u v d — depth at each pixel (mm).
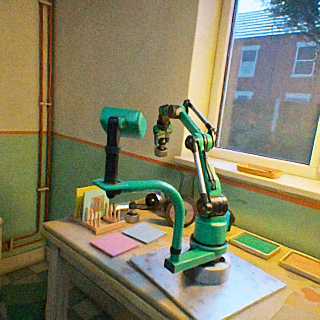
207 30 1427
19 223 2303
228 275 867
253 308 777
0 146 2095
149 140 1618
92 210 1128
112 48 1766
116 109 648
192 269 847
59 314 1208
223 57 1480
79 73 2012
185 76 1424
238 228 1275
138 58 1628
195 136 881
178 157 1457
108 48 1790
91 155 1993
